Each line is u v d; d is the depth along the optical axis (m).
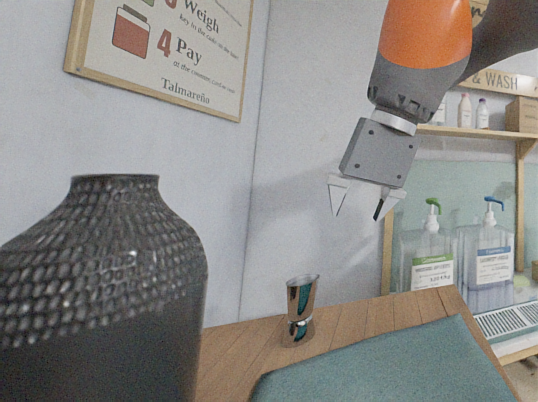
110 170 0.499
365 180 0.322
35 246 0.172
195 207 0.730
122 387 0.183
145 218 0.212
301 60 1.133
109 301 0.180
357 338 0.353
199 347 0.240
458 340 0.346
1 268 0.162
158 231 0.214
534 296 1.173
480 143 1.464
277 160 1.069
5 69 0.357
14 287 0.160
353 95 1.209
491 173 1.453
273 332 0.364
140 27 0.535
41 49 0.392
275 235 1.047
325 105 1.158
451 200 1.343
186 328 0.221
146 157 0.573
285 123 1.091
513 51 0.389
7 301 0.157
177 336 0.213
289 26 1.124
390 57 0.298
